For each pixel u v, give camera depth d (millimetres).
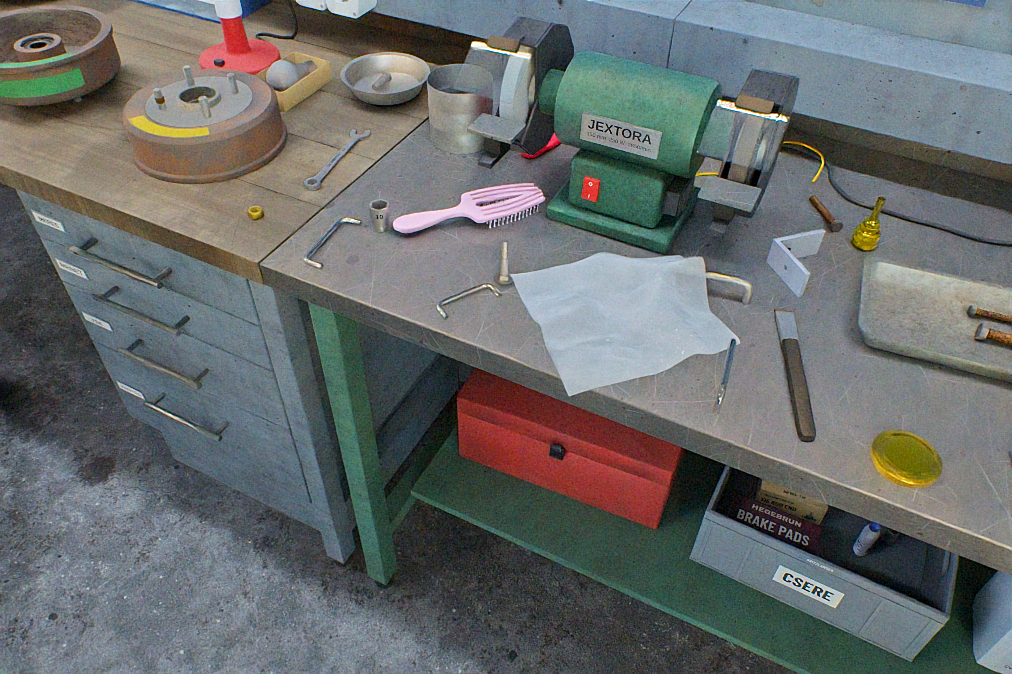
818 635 1383
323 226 1088
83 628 1601
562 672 1556
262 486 1755
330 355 1169
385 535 1547
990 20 1086
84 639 1585
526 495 1580
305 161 1203
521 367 915
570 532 1521
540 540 1508
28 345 2166
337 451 1578
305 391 1303
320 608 1640
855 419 858
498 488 1591
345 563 1706
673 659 1577
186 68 1197
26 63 1200
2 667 1546
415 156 1218
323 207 1122
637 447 1432
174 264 1216
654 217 1041
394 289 997
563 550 1494
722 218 932
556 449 1467
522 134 1075
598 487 1513
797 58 1120
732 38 1144
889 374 907
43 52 1264
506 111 1023
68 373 2094
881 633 1334
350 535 1659
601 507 1553
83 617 1617
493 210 1086
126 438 1945
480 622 1624
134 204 1117
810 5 1180
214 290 1210
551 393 920
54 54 1277
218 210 1110
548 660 1571
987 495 790
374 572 1628
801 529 1427
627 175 1019
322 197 1137
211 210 1110
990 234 1100
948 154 1206
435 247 1059
